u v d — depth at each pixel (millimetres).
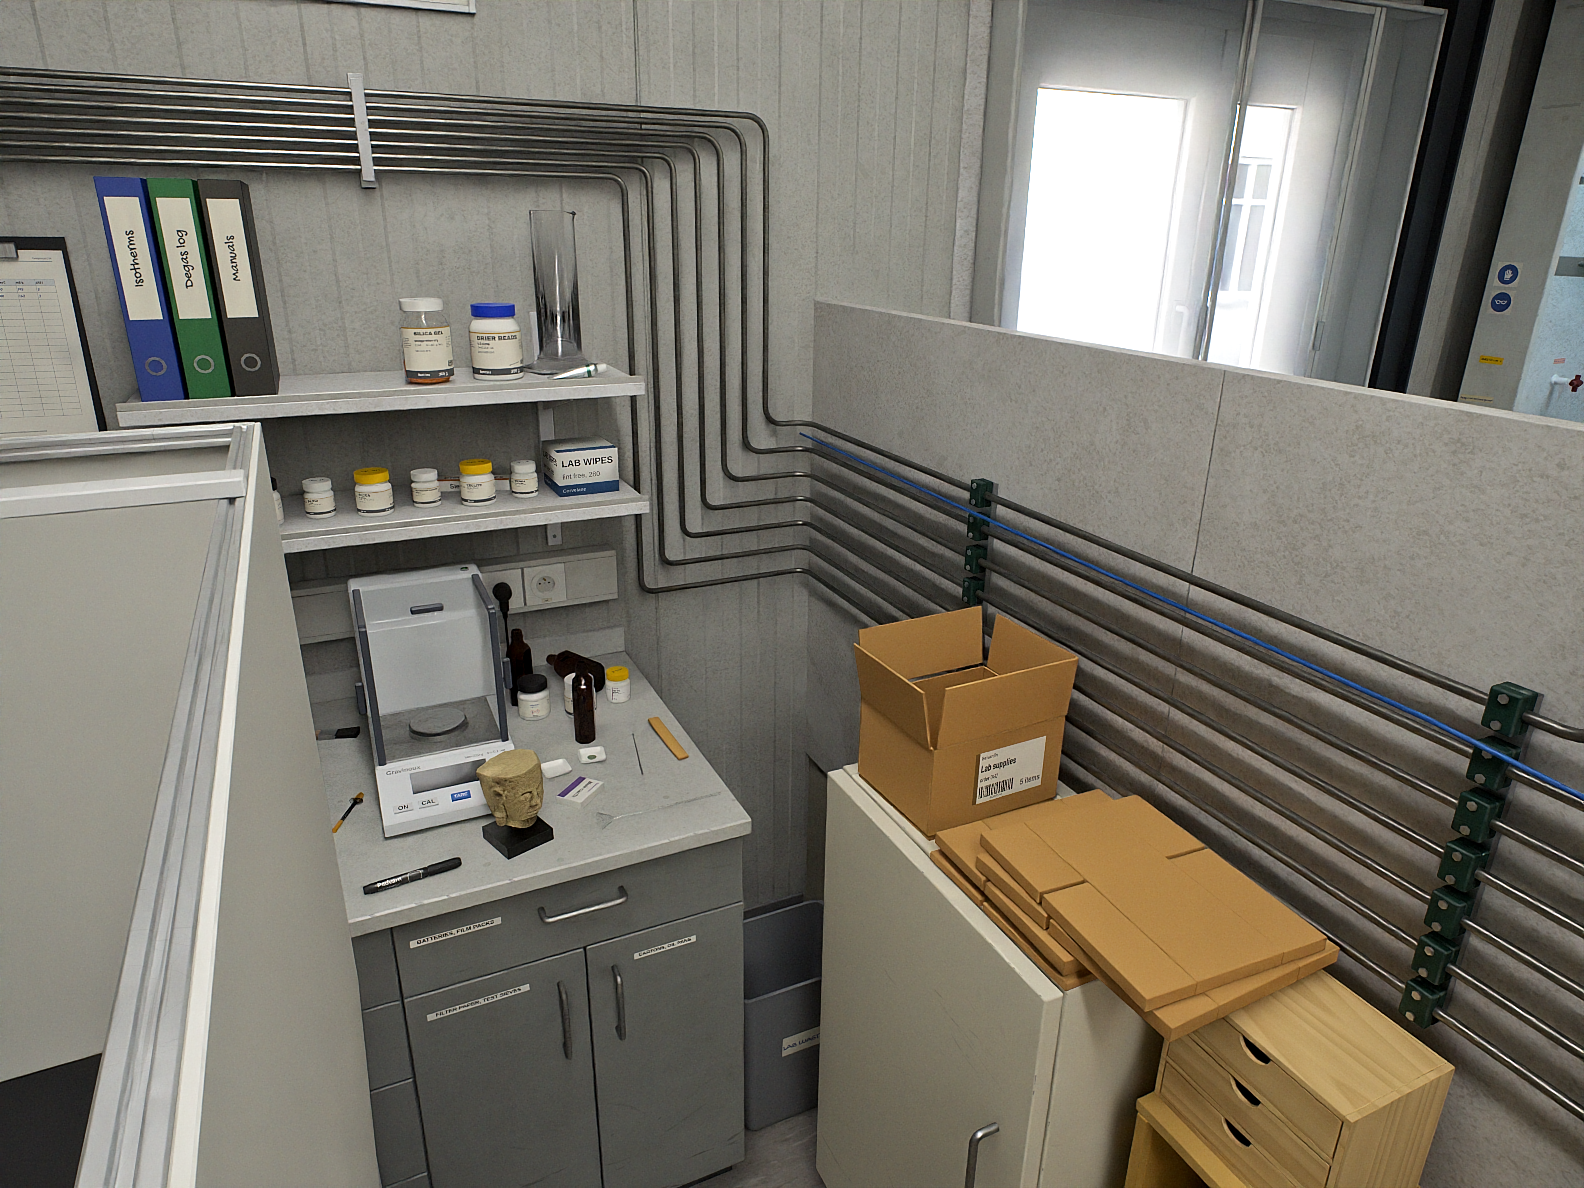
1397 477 1040
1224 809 1317
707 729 2427
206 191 1410
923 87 2136
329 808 1635
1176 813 1398
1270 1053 1046
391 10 1682
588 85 1851
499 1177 1674
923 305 2307
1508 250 2935
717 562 2291
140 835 1176
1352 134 2578
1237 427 1215
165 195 1391
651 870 1606
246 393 1512
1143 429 1355
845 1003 1680
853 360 2061
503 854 1518
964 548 1786
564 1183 1741
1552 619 924
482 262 1870
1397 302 2905
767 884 2670
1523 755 959
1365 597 1092
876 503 2056
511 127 1786
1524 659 951
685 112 1907
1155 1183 1258
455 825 1594
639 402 2089
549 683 2082
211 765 415
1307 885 1214
